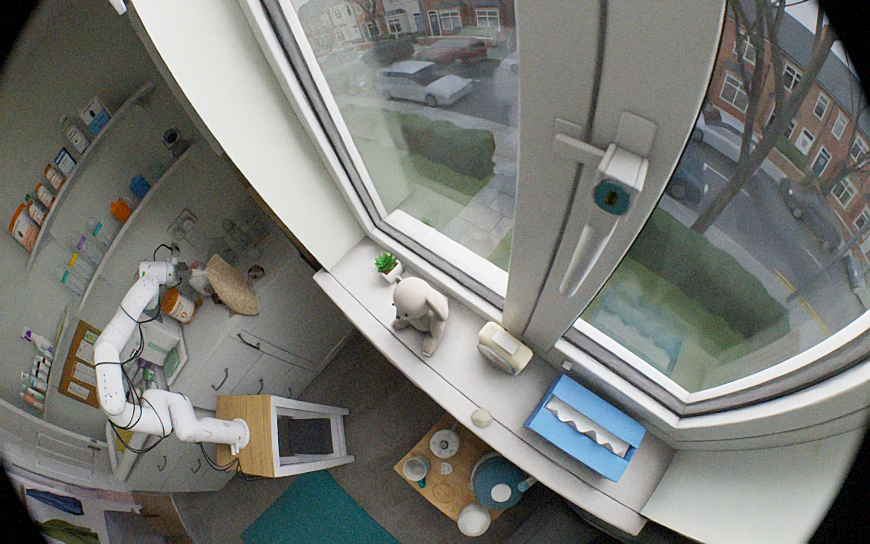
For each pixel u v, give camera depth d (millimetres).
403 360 565
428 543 918
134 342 586
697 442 230
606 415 355
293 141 472
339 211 666
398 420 1347
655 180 117
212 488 1031
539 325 394
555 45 103
